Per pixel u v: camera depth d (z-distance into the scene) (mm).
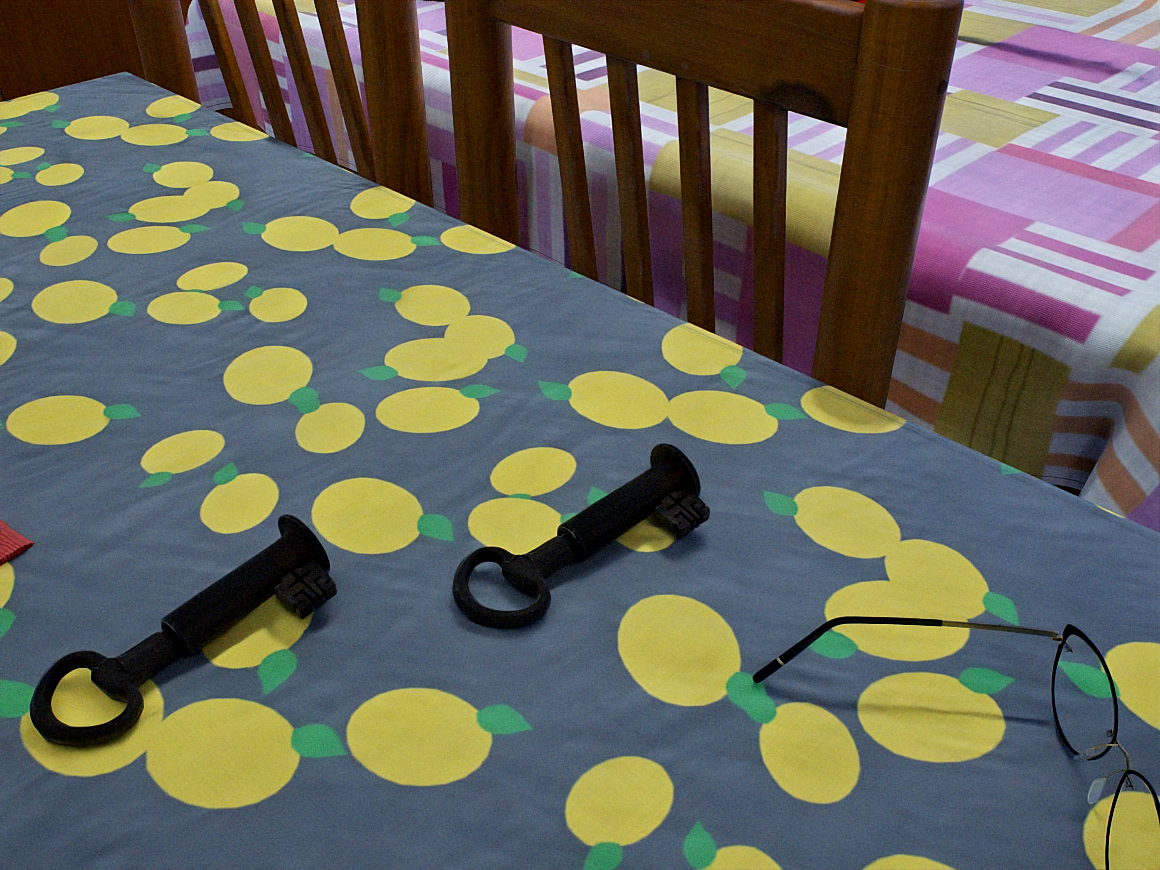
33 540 589
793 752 475
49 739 476
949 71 679
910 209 722
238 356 741
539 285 822
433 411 688
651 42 821
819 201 1039
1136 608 546
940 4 645
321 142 1263
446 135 1388
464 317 784
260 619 541
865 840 440
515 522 600
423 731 485
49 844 440
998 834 443
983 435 983
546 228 1321
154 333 766
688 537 590
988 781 463
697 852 436
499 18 935
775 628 535
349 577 565
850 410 688
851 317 771
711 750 476
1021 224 1008
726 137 1188
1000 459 987
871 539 588
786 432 668
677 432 669
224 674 512
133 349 749
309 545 545
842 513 606
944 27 653
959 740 480
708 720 490
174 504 614
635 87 879
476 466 641
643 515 582
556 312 789
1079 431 937
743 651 523
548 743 480
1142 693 502
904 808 452
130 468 641
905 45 658
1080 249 966
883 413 685
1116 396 894
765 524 599
